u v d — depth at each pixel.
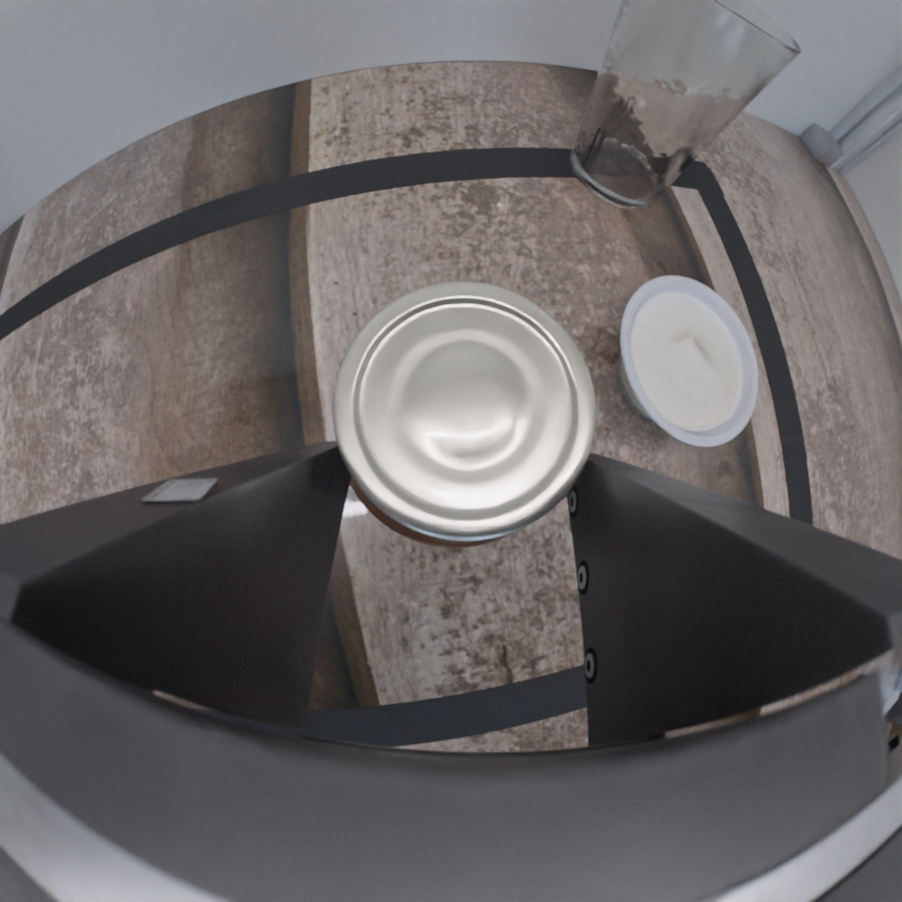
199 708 0.173
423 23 0.178
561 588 0.192
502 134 0.214
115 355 0.188
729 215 0.221
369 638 0.184
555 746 0.184
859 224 0.244
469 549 0.191
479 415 0.090
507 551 0.192
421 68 0.218
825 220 0.235
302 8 0.142
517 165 0.211
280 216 0.200
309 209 0.201
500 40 0.200
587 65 0.223
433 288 0.092
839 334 0.221
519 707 0.185
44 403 0.181
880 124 0.135
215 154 0.202
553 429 0.091
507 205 0.208
